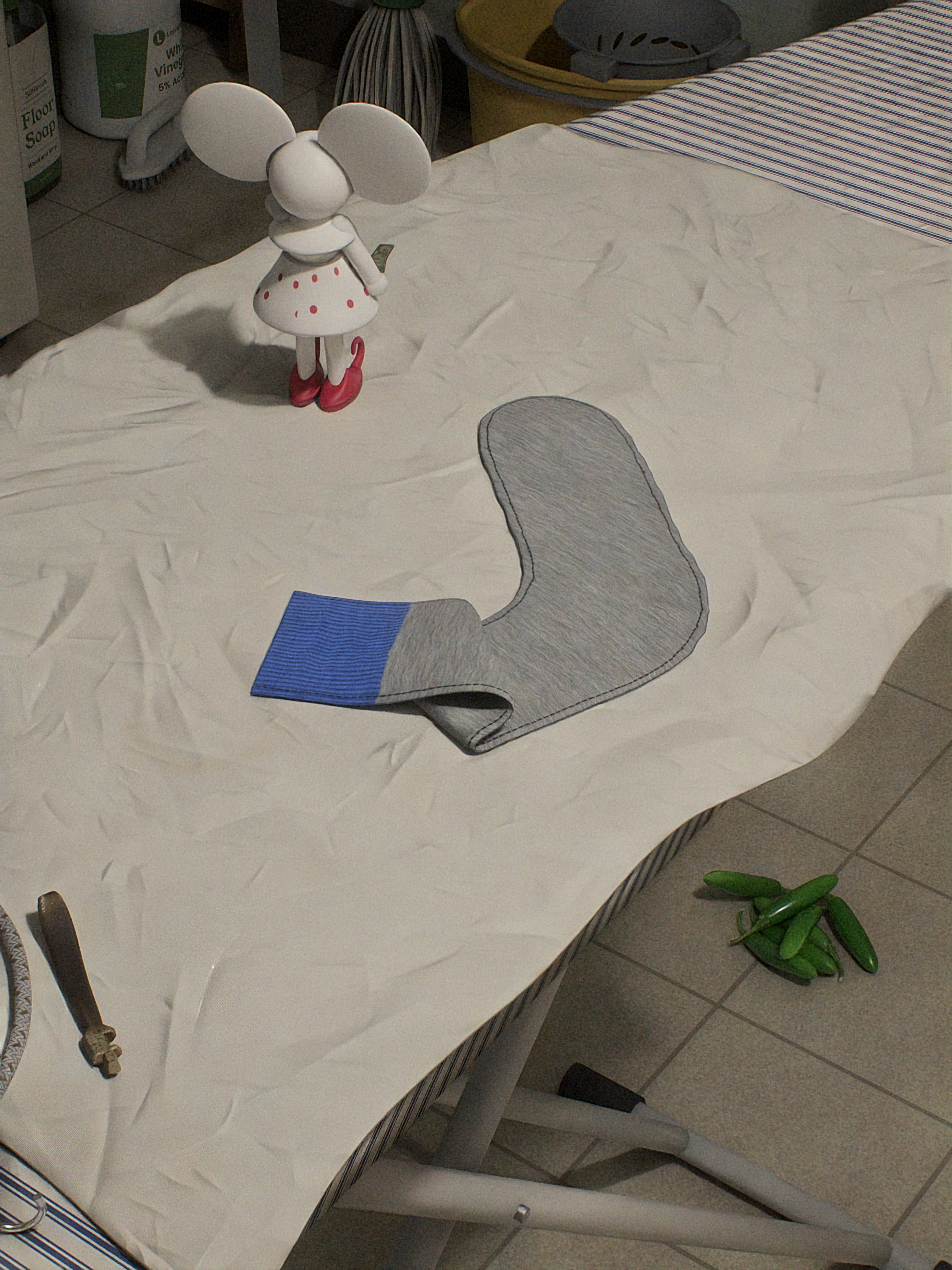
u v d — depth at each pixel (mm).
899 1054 1941
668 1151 1815
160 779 843
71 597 928
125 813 828
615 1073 1923
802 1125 1882
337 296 989
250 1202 696
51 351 1067
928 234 1165
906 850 2131
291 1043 747
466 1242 1791
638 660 896
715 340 1083
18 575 938
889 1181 1838
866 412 1036
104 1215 693
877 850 2131
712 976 2008
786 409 1035
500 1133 1874
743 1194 1828
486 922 789
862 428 1026
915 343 1082
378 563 947
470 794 839
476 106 2932
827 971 1996
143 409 1035
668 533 961
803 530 966
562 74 2776
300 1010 758
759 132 1251
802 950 2007
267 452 1009
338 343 1018
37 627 913
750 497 985
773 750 865
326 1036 749
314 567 945
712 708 870
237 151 968
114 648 903
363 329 1087
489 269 1133
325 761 853
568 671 890
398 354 1072
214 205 3077
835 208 1186
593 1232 1209
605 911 823
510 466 997
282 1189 701
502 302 1109
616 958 2024
